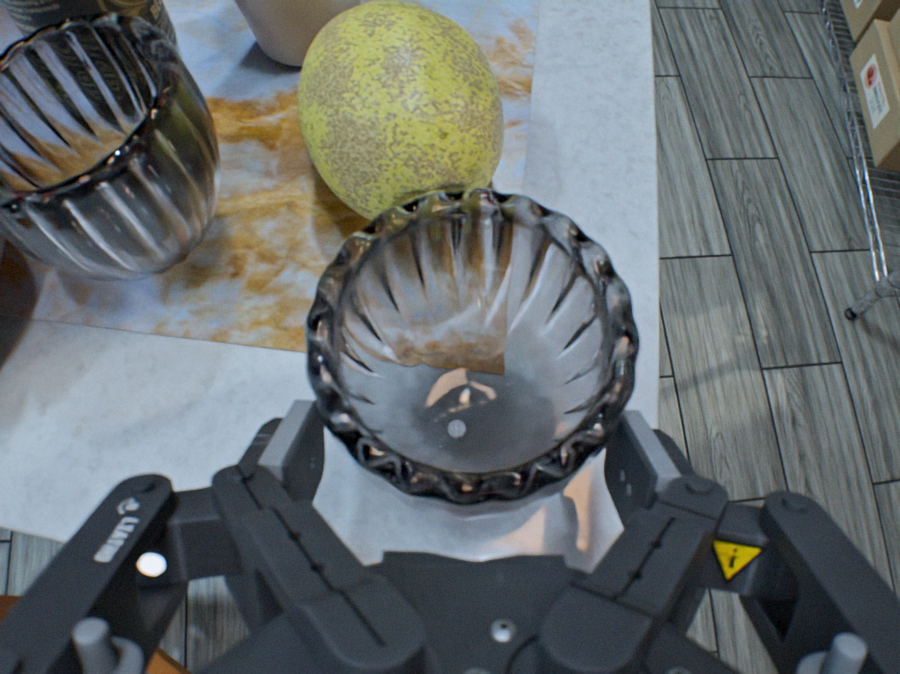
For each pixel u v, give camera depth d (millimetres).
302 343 241
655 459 137
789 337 1226
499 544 214
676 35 1535
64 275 253
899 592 1036
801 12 1584
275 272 252
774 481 1120
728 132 1417
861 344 1219
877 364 1202
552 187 267
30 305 248
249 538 99
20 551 1077
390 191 212
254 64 295
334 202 264
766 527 117
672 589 88
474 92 210
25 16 217
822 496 1107
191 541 117
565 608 80
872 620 86
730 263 1288
